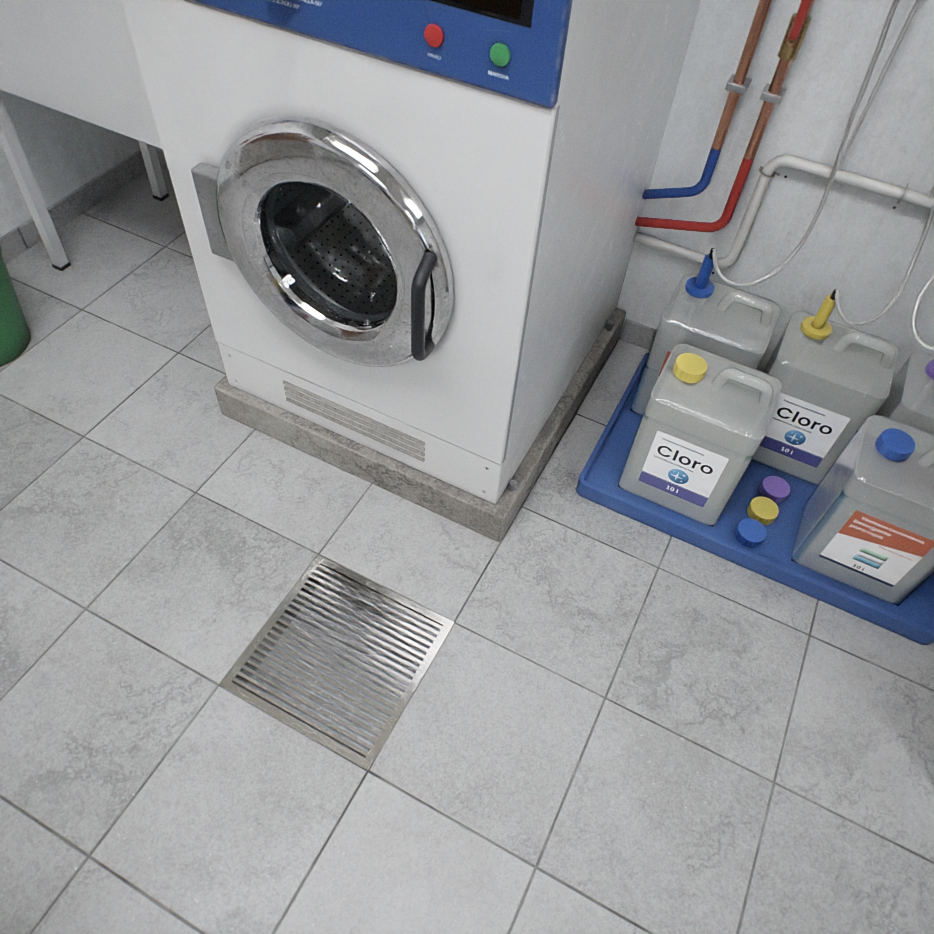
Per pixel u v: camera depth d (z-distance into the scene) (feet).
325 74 3.404
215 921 3.889
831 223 5.281
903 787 4.507
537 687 4.762
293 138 3.588
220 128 3.937
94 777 4.286
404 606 5.080
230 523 5.387
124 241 7.309
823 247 5.424
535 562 5.330
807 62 4.671
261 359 5.295
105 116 5.142
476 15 2.879
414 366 4.558
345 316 4.524
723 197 5.510
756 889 4.123
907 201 4.864
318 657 4.805
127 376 6.213
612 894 4.068
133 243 7.297
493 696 4.710
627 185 4.931
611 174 4.387
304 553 5.269
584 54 3.084
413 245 3.702
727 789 4.442
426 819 4.247
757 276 5.818
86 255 7.145
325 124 3.560
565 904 4.026
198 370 6.300
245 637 4.859
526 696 4.722
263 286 4.476
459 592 5.148
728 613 5.165
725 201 5.524
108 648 4.762
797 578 5.203
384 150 3.545
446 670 4.797
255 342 5.181
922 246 5.107
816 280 5.620
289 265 4.480
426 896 4.012
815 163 4.985
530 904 4.017
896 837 4.330
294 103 3.599
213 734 4.470
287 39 3.370
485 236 3.621
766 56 4.752
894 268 5.294
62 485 5.508
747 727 4.679
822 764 4.564
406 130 3.411
